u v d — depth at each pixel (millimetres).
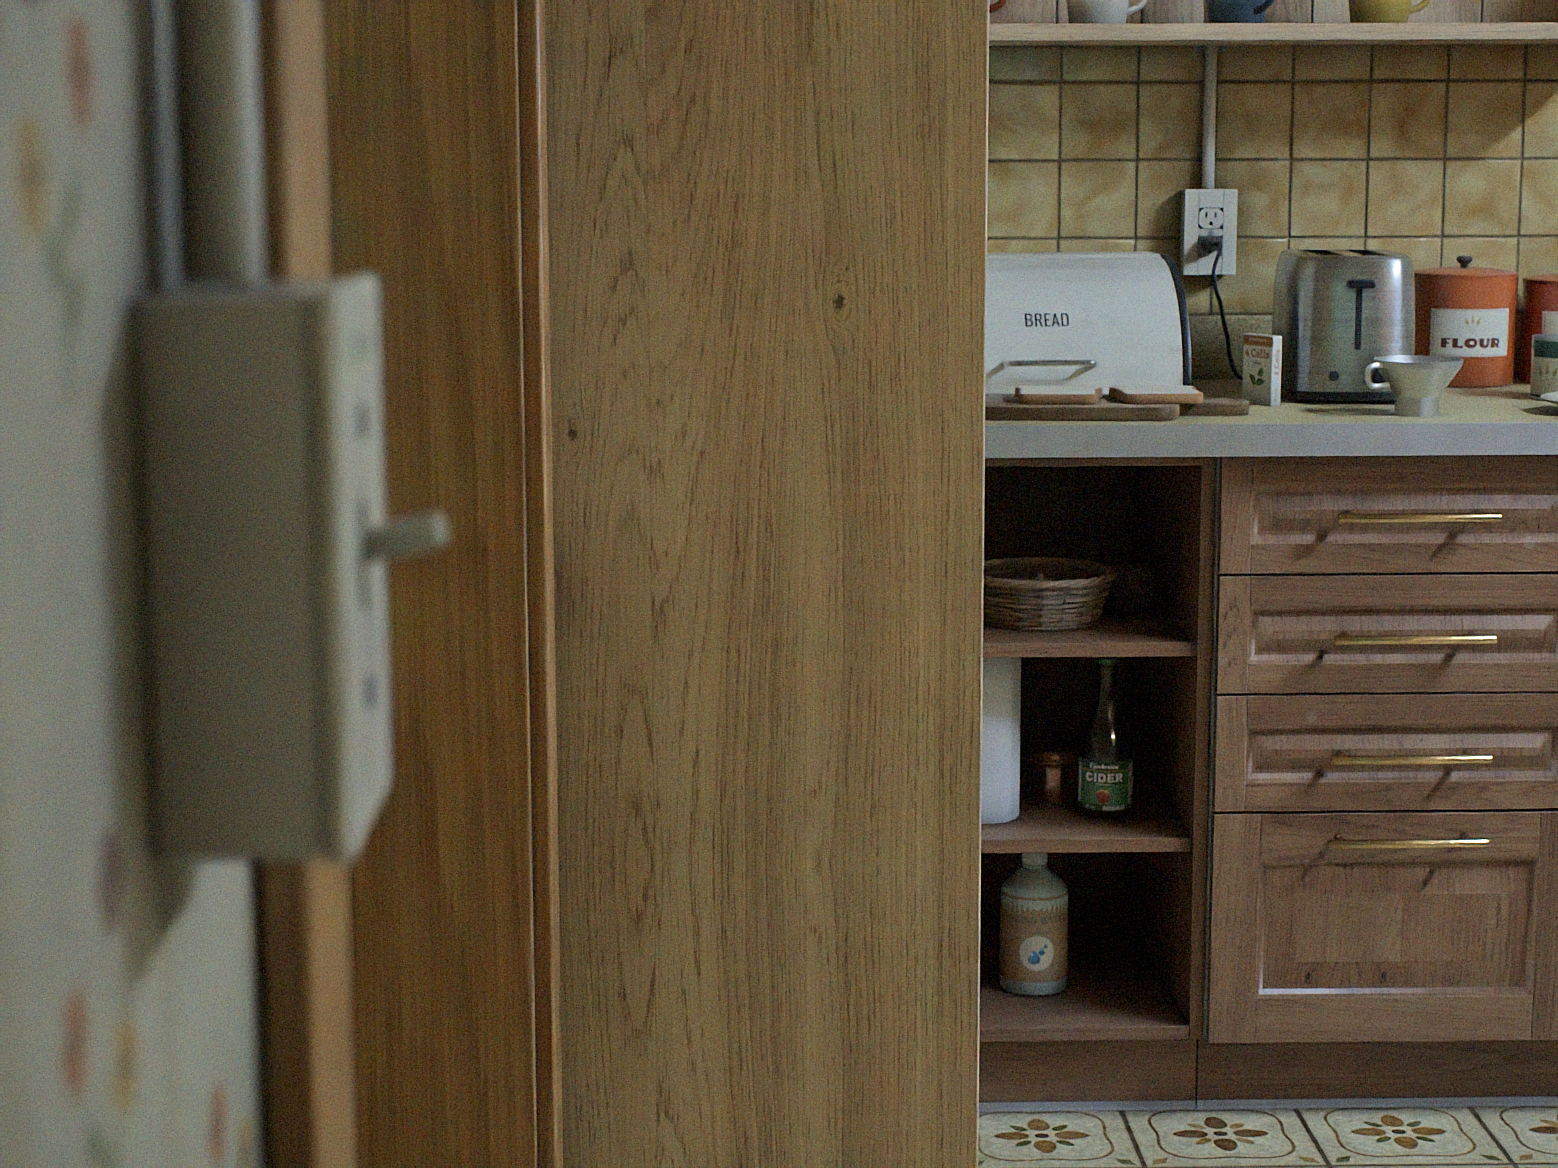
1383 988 3530
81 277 518
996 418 3410
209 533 566
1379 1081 3611
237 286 597
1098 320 3661
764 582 1946
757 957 1991
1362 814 3485
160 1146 587
